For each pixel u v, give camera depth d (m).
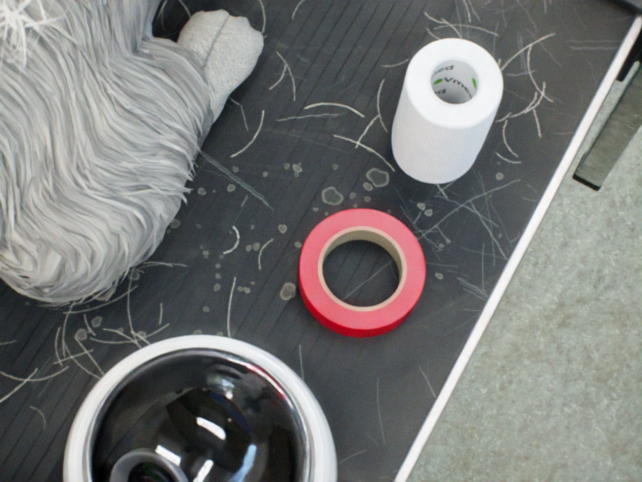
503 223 0.744
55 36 0.629
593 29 0.779
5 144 0.613
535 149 0.757
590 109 0.764
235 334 0.719
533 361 1.531
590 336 1.542
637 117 0.920
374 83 0.763
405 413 0.712
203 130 0.720
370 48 0.769
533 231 0.742
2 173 0.617
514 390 1.521
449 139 0.690
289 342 0.720
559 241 1.572
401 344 0.723
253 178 0.744
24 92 0.620
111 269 0.659
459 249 0.738
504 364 1.528
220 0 0.772
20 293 0.719
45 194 0.623
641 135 1.613
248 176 0.745
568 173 1.595
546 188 0.750
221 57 0.727
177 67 0.690
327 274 0.732
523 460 1.499
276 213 0.740
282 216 0.738
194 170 0.743
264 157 0.747
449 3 0.780
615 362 1.535
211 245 0.733
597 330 1.544
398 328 0.725
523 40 0.774
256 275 0.729
